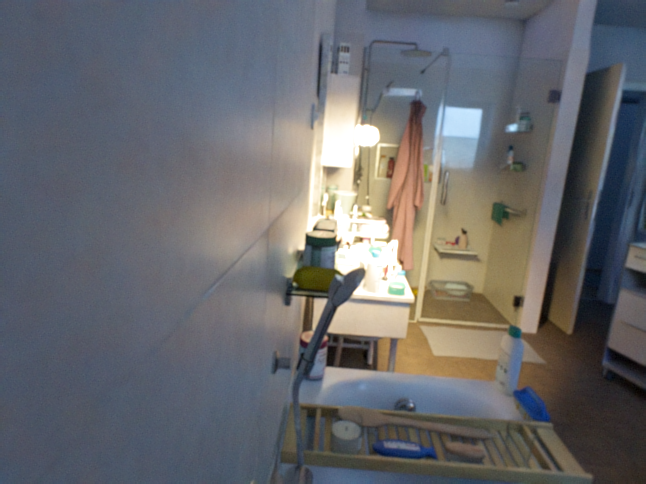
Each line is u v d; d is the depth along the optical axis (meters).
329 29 2.306
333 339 3.023
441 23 3.810
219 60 0.359
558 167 3.121
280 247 0.863
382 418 1.132
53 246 0.166
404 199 3.091
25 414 0.157
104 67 0.191
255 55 0.495
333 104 2.444
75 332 0.185
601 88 3.201
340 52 2.406
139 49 0.221
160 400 0.288
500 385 1.391
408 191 3.068
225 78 0.381
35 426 0.164
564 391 2.558
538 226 3.217
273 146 0.676
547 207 3.185
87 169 0.184
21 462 0.157
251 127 0.504
